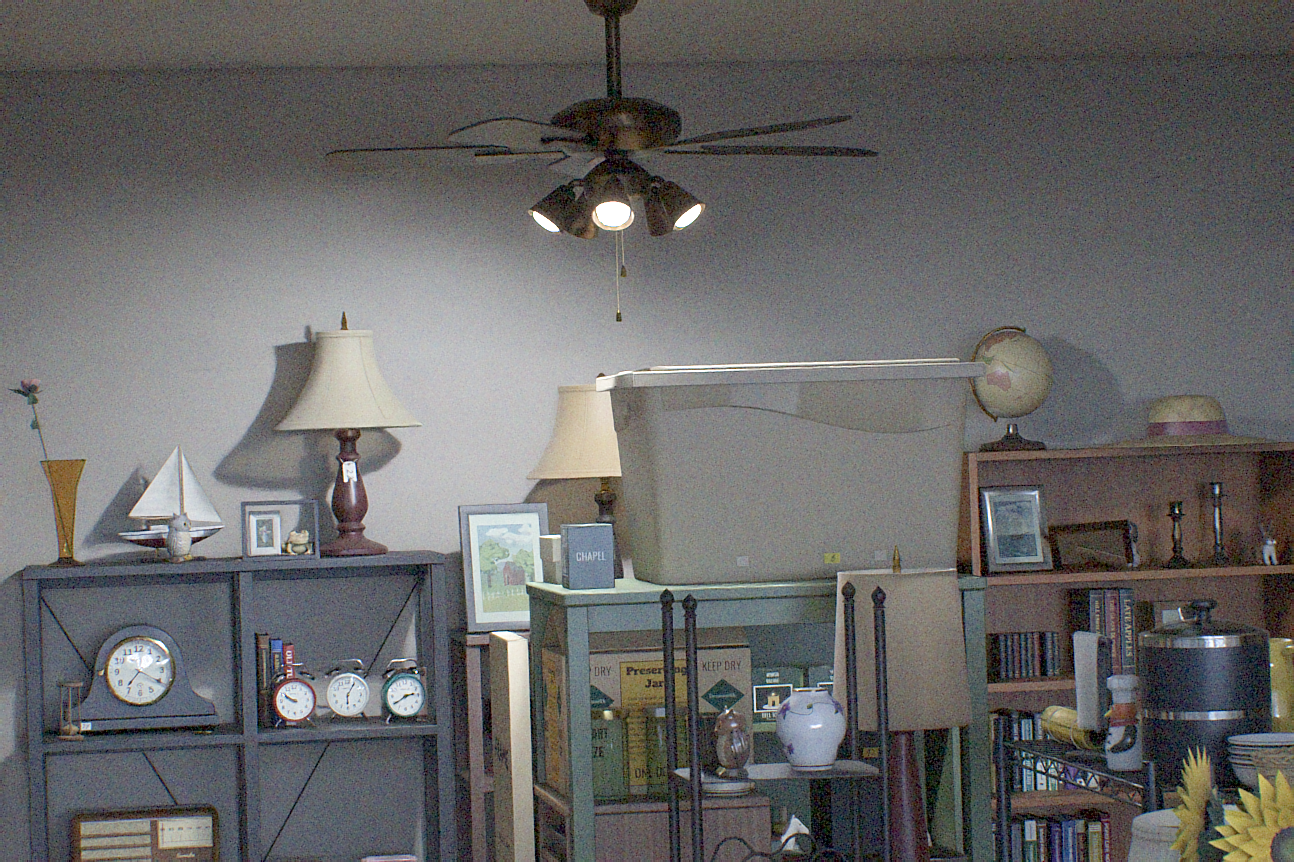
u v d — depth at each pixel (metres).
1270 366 7.681
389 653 7.331
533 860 6.275
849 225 7.517
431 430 7.352
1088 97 7.615
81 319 7.226
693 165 7.458
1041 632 7.465
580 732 5.841
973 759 5.961
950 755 7.198
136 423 7.244
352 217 7.328
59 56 6.969
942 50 7.387
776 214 7.489
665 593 5.208
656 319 7.440
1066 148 7.605
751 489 6.027
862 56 7.453
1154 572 7.329
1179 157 7.650
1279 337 7.686
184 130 7.268
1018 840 7.372
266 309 7.294
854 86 7.522
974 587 5.959
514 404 7.384
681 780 5.116
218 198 7.279
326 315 7.316
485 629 7.093
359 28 6.668
